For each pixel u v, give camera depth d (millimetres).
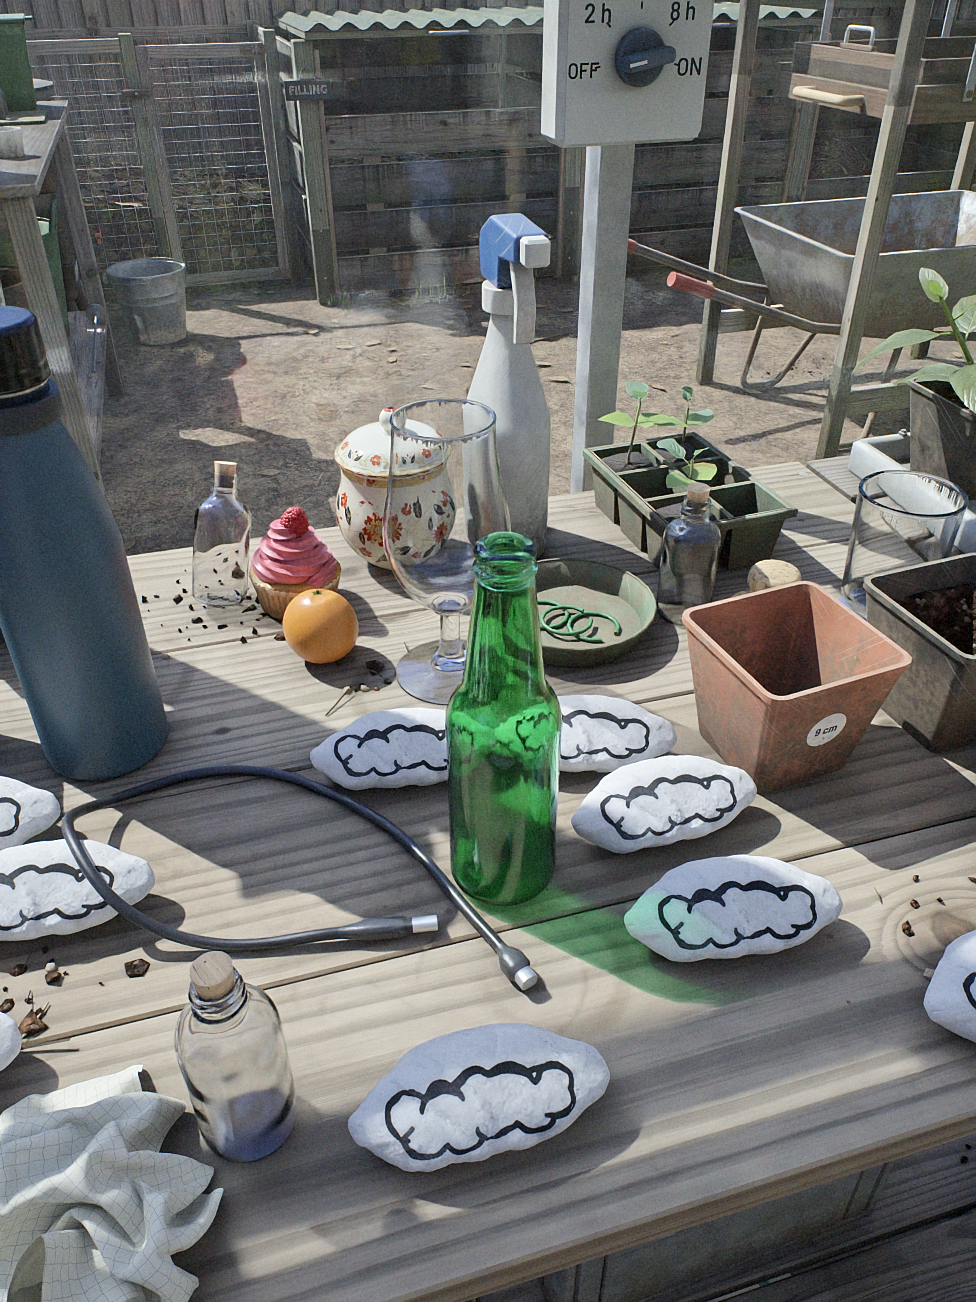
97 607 523
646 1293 810
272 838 544
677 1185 390
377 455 710
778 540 813
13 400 465
